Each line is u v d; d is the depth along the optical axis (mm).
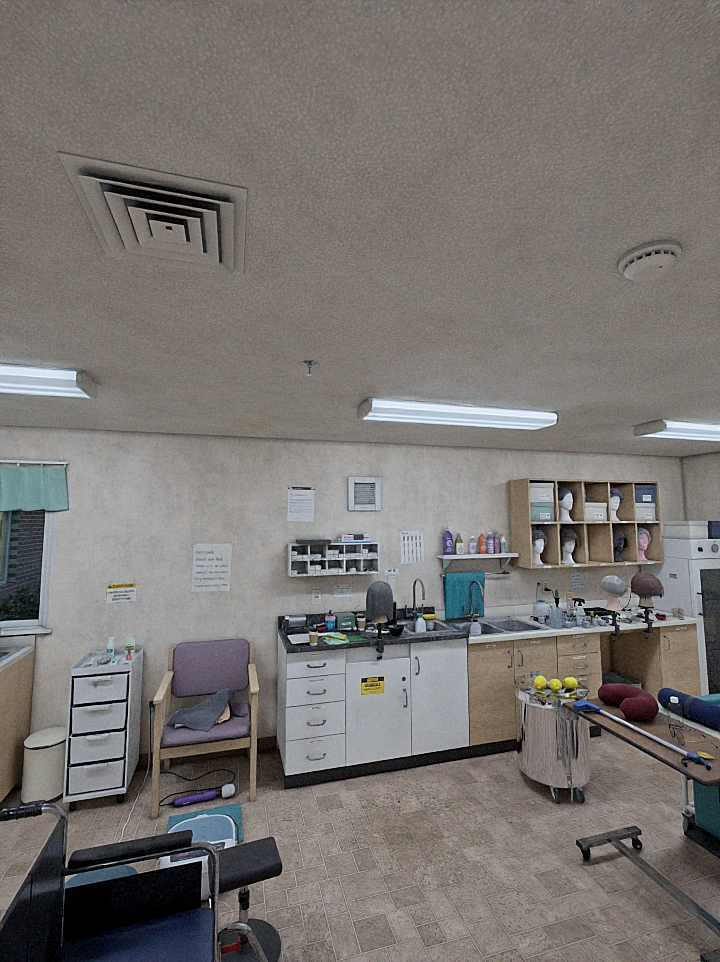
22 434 3137
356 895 2082
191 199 924
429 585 3881
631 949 1814
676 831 2498
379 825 2558
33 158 824
